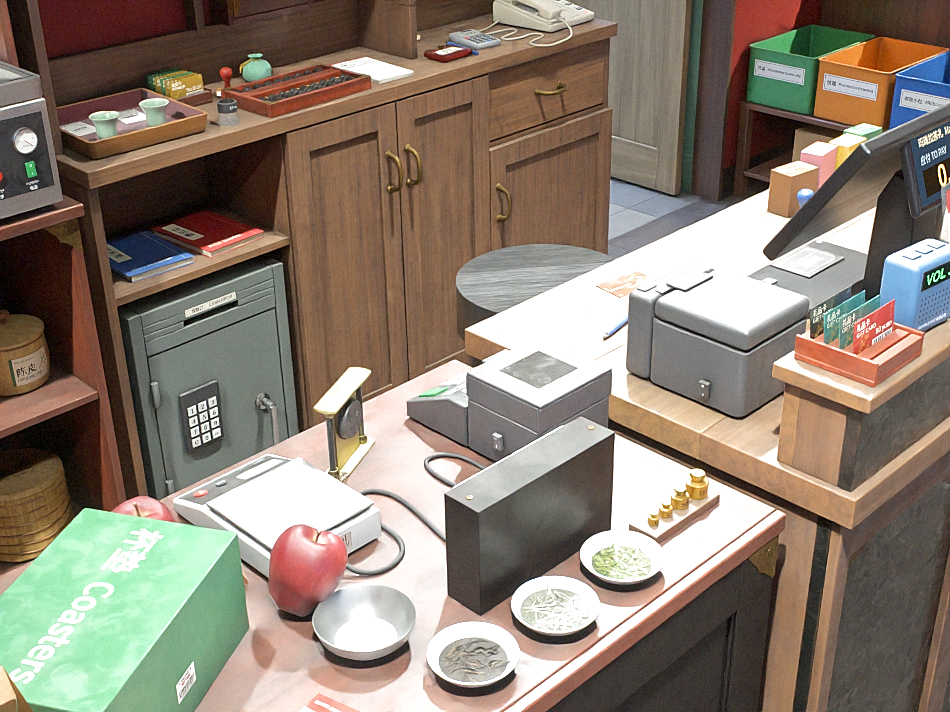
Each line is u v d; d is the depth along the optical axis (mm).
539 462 1326
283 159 2769
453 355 3355
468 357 3401
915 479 1566
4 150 2242
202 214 2939
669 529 1418
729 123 4566
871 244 1788
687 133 4667
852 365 1377
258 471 1495
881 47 4547
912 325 1452
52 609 1145
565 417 1503
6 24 2311
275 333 2925
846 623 1593
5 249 2655
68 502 2737
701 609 1388
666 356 1608
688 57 4491
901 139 1616
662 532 1411
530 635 1282
